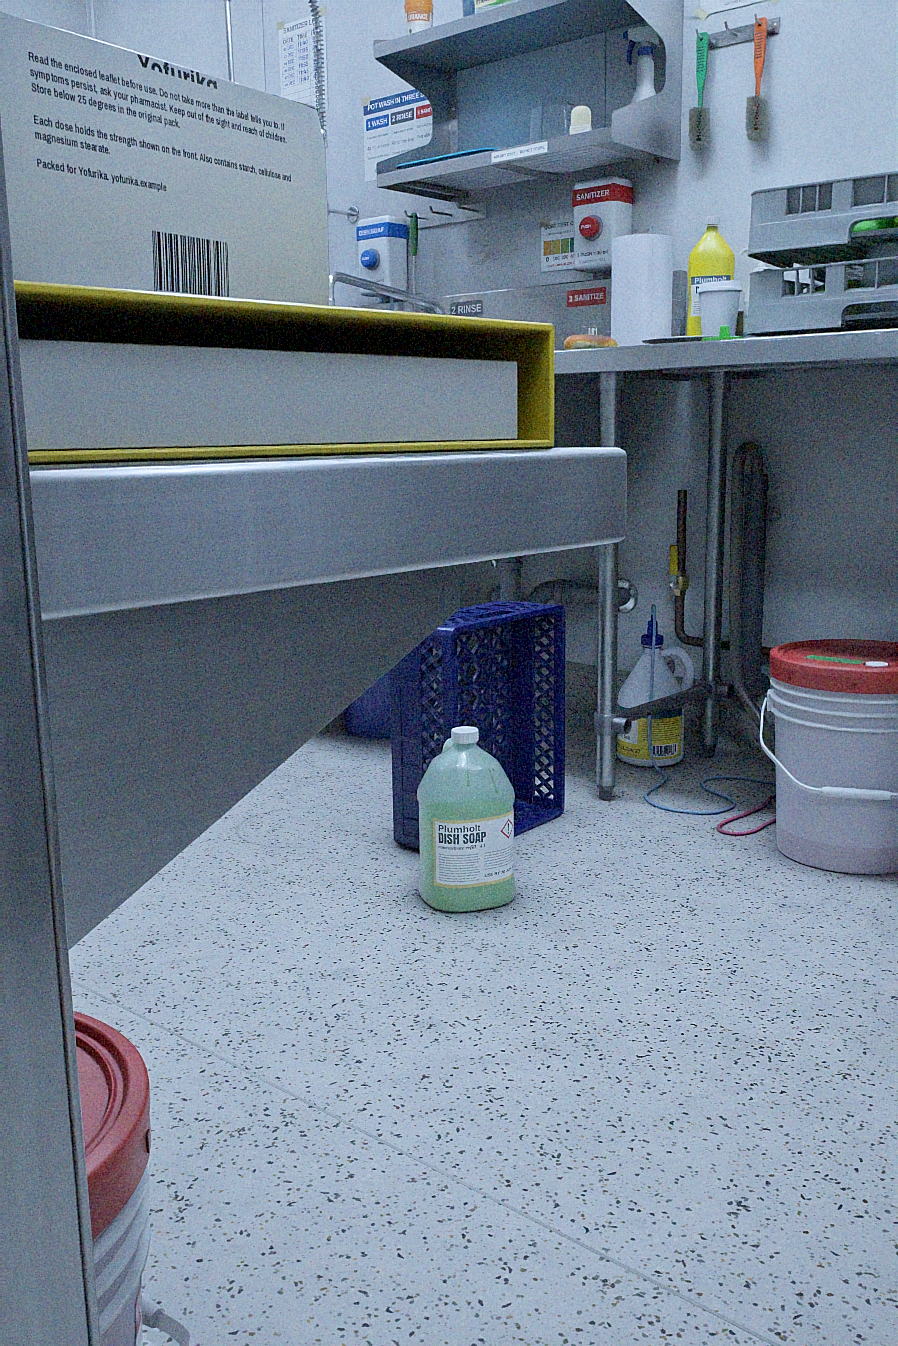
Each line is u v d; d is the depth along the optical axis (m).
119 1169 0.694
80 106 0.299
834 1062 1.485
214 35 3.728
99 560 0.245
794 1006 1.629
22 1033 0.140
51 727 0.282
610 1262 1.134
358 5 3.330
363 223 3.331
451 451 0.350
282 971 1.757
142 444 0.285
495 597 2.922
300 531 0.284
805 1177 1.258
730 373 2.683
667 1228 1.181
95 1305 0.153
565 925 1.905
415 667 2.171
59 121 0.295
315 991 1.692
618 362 2.260
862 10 2.458
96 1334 0.153
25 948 0.139
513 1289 1.101
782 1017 1.599
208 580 0.266
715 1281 1.107
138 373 0.281
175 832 0.313
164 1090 1.443
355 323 0.333
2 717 0.133
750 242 2.143
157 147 0.320
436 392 0.351
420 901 2.011
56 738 0.284
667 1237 1.168
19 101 0.286
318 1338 1.044
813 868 2.135
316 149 0.369
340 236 3.512
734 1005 1.634
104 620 0.290
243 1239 1.174
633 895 2.024
